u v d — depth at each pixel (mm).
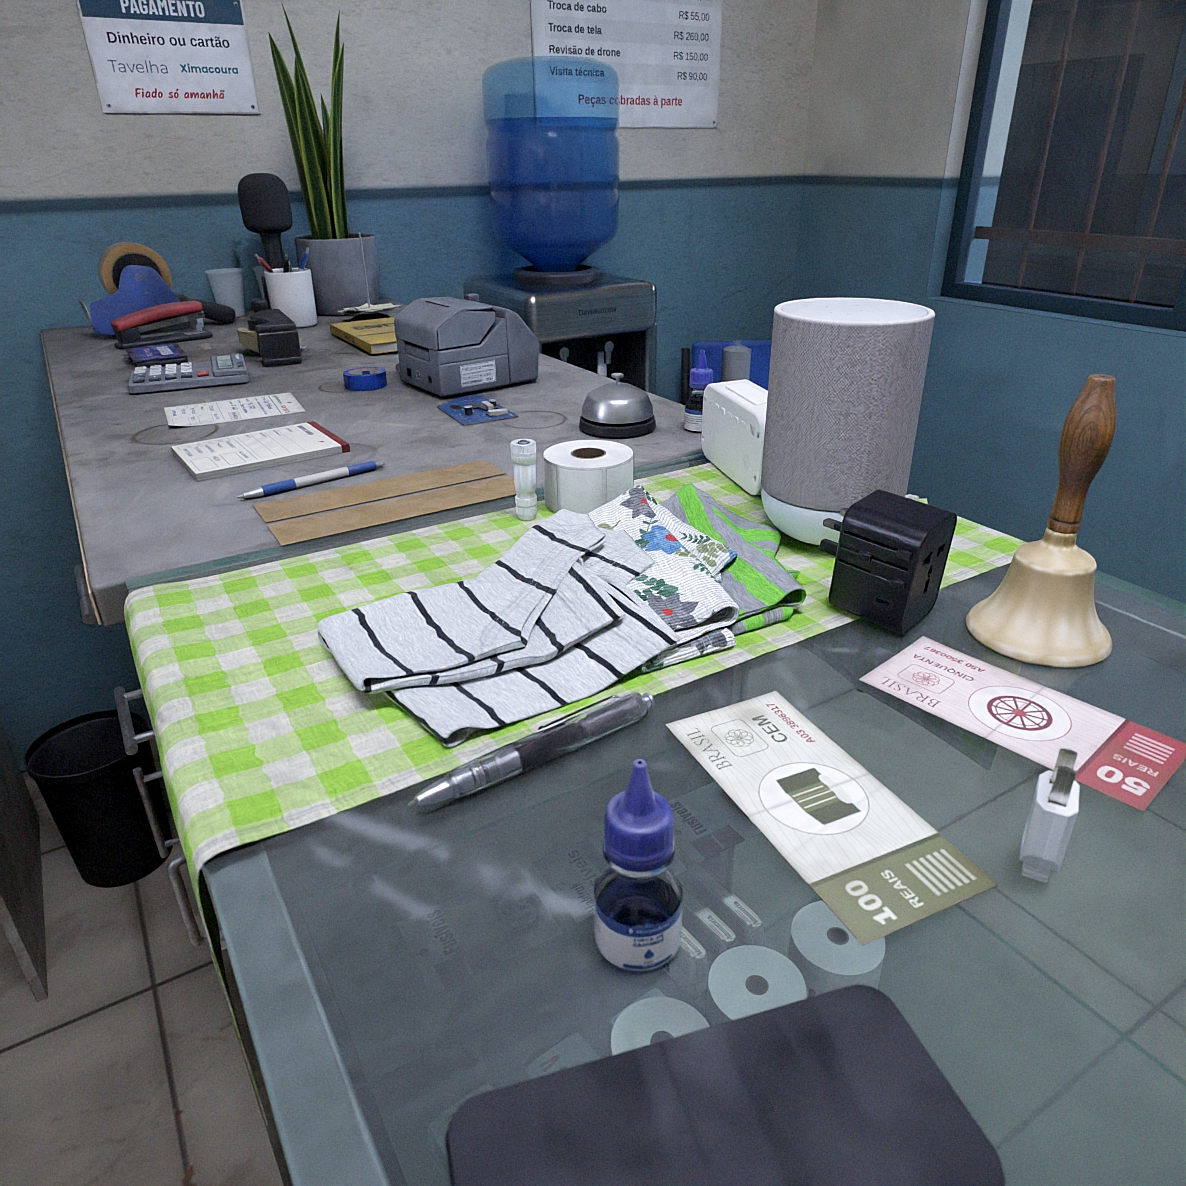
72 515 1663
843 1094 265
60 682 1769
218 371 1121
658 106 1977
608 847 300
